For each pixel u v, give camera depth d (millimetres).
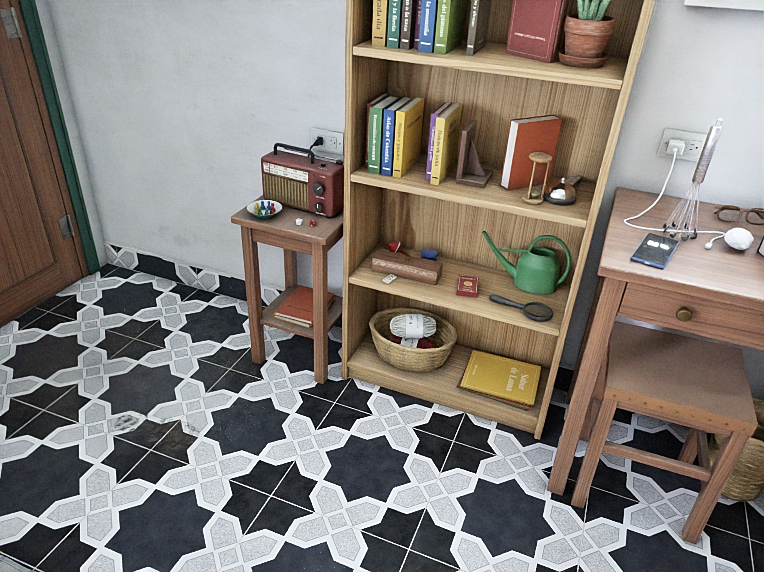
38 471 1768
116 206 2558
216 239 2434
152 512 1666
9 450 1829
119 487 1730
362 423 1973
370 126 1685
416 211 2016
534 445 1925
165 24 2050
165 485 1741
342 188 1899
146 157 2365
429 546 1611
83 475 1761
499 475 1818
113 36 2152
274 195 1949
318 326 1997
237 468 1800
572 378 2031
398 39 1544
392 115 1647
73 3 2150
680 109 1594
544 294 1883
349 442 1902
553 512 1718
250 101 2068
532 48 1499
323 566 1552
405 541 1620
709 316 1347
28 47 2152
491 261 2000
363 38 1606
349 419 1985
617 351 1627
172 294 2553
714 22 1480
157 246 2582
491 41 1675
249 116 2098
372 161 1734
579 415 1605
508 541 1634
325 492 1741
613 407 1530
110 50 2186
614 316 1431
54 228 2430
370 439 1916
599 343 1480
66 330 2321
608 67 1464
